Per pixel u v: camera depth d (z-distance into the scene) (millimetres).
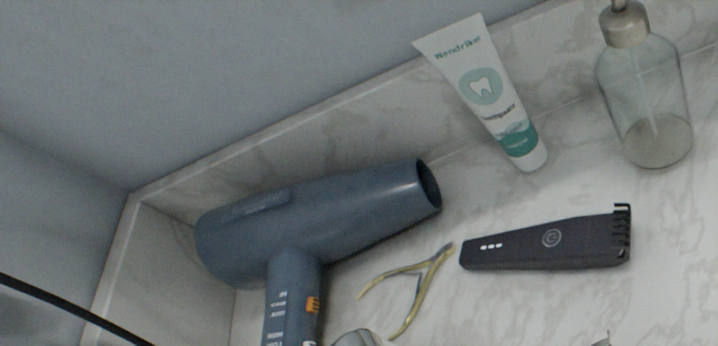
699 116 431
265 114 386
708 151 410
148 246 377
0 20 270
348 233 389
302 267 378
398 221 405
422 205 404
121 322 335
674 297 354
